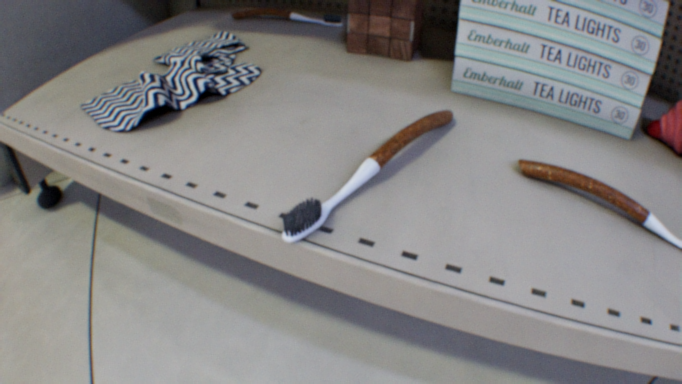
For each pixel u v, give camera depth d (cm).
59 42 55.2
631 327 17.5
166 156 28.7
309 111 34.0
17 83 49.3
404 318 38.1
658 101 43.2
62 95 39.2
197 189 25.8
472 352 35.0
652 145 33.1
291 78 39.4
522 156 29.8
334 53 45.1
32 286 37.4
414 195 25.8
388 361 34.5
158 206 26.4
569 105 34.0
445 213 24.6
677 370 16.6
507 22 31.5
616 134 33.5
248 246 24.6
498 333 20.5
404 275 20.8
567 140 32.2
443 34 53.2
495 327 20.3
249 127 31.9
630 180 28.0
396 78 39.8
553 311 18.8
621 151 31.5
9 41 44.5
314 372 33.5
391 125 32.4
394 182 26.8
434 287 20.3
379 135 31.2
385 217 24.2
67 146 30.2
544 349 19.9
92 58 49.0
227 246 25.6
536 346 20.0
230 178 26.8
